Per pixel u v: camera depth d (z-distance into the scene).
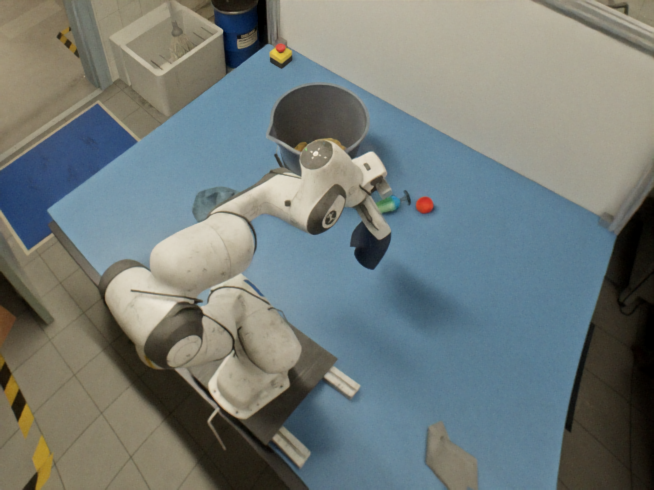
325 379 1.168
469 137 1.811
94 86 3.157
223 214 0.885
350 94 1.702
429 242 1.528
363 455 1.029
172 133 1.927
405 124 1.937
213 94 2.089
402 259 1.487
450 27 1.669
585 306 1.275
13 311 1.948
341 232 1.581
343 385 1.141
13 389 1.693
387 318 1.329
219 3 3.102
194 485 1.472
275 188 1.036
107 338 1.893
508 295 1.341
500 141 1.715
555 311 1.276
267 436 1.037
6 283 2.056
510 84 1.590
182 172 1.783
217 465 1.515
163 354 0.671
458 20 1.634
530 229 1.519
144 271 0.804
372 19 1.896
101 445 1.559
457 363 1.193
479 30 1.592
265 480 1.480
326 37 2.112
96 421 1.618
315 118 1.804
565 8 1.305
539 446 1.028
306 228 0.972
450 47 1.703
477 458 1.014
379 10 1.853
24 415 1.627
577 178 1.532
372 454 1.030
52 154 2.708
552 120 1.524
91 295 2.055
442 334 1.269
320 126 1.818
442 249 1.502
